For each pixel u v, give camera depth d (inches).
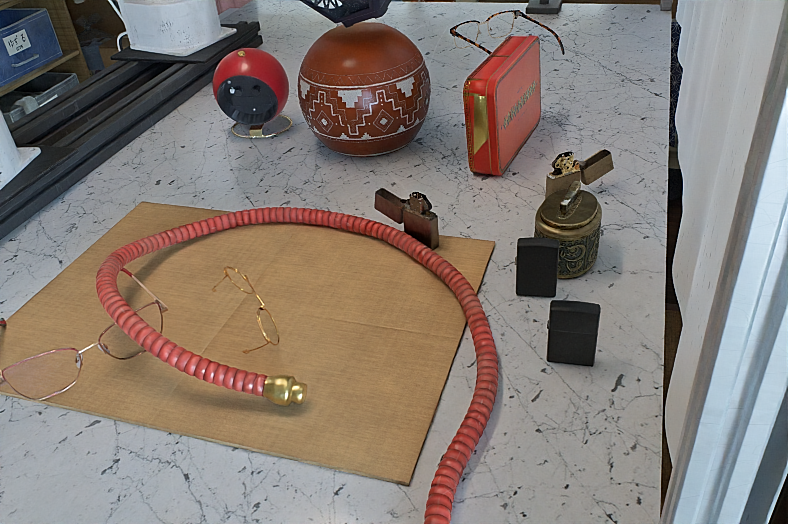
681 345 18.27
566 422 20.13
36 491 19.61
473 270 26.11
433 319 24.02
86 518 18.76
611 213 28.81
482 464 19.17
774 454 8.34
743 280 6.82
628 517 17.53
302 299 25.49
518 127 32.92
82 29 142.66
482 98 29.67
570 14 50.30
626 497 17.99
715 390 7.70
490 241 27.56
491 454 19.42
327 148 35.76
